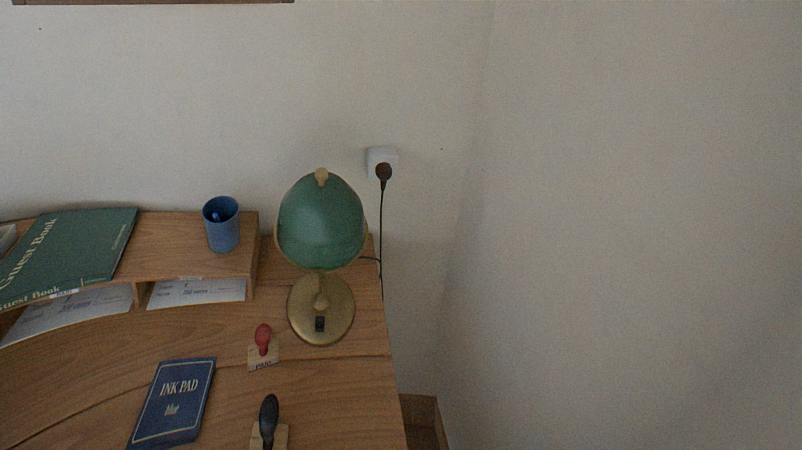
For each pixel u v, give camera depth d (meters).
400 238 1.117
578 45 0.601
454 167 1.033
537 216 0.708
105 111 0.935
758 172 0.400
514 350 0.823
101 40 0.871
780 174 0.391
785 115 0.381
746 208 0.413
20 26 0.852
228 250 0.921
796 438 0.451
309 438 0.751
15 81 0.898
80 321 0.903
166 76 0.908
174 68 0.901
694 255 0.459
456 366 1.143
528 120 0.743
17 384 0.855
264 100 0.940
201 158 0.992
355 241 0.754
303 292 0.916
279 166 1.010
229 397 0.787
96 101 0.924
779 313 0.422
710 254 0.446
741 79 0.397
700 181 0.436
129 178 1.007
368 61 0.914
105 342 0.868
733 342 0.458
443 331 1.226
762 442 0.474
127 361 0.840
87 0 0.814
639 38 0.487
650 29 0.471
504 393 0.894
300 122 0.965
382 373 0.809
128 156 0.983
